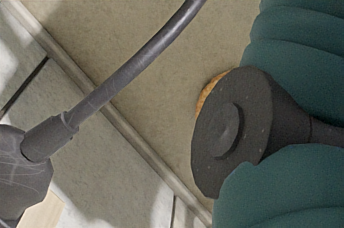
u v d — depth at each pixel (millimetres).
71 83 354
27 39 335
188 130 388
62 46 358
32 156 159
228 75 53
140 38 352
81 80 360
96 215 295
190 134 390
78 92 356
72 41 355
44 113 305
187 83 367
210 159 51
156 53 155
